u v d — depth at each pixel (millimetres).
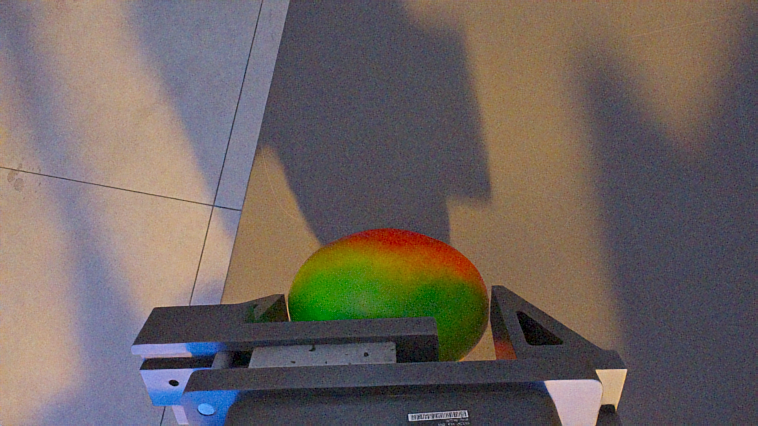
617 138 253
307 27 284
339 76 277
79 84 1216
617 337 237
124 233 1137
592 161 252
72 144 1191
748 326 231
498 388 124
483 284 206
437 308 179
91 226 1149
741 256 237
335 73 277
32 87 1230
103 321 1108
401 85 271
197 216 1122
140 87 1194
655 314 237
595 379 122
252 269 264
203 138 1152
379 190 263
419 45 274
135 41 1217
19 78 1239
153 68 1199
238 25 1190
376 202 262
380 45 277
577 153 254
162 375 148
